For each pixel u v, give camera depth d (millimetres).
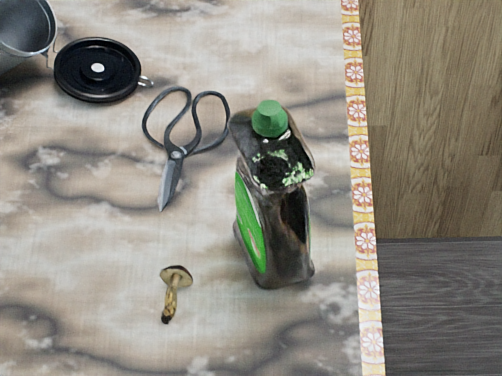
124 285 1200
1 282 1206
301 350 1146
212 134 1329
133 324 1170
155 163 1304
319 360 1138
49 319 1176
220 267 1211
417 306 2067
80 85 1360
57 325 1171
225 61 1404
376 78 1756
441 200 2051
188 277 1179
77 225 1251
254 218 1097
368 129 1867
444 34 1671
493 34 1671
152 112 1353
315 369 1132
